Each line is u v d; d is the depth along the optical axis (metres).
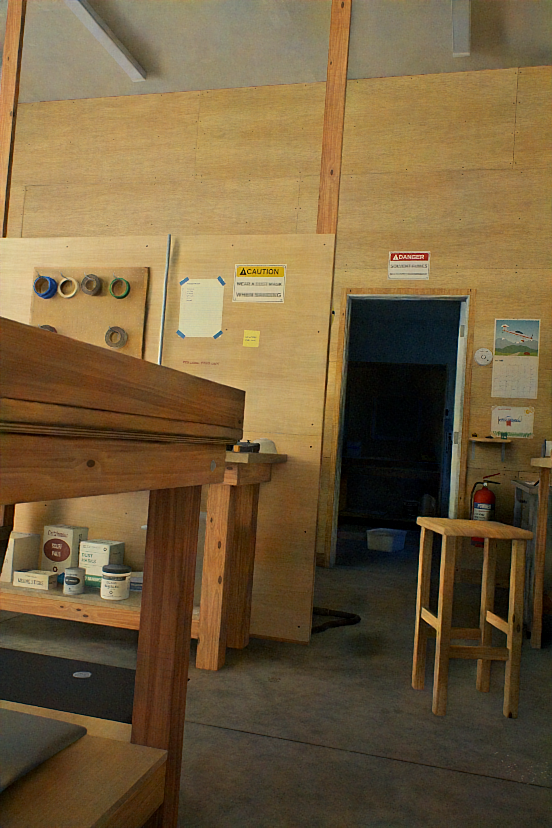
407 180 5.241
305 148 5.464
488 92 5.124
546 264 4.949
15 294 3.625
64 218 5.991
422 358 8.230
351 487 8.358
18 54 3.727
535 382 4.920
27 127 6.142
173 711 1.510
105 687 2.417
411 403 8.051
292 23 4.736
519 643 2.429
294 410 3.202
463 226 5.115
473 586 4.862
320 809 1.722
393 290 5.208
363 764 1.986
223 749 2.020
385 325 8.366
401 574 5.114
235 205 5.590
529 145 5.026
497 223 5.053
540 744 2.213
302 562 3.151
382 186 5.288
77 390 0.943
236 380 3.283
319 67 5.262
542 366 4.916
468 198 5.117
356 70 5.268
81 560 3.125
